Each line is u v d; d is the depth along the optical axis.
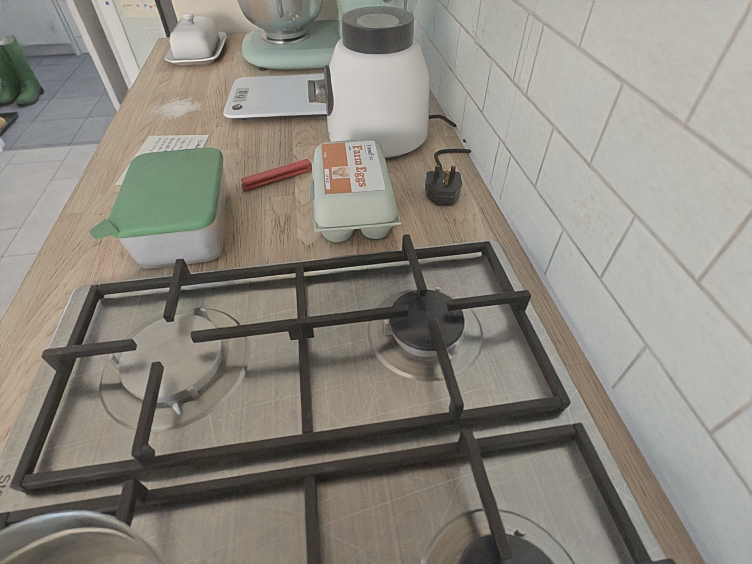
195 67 0.955
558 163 0.444
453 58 0.722
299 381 0.406
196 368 0.396
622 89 0.341
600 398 0.398
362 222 0.517
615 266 0.375
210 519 0.326
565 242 0.449
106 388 0.400
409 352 0.427
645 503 0.336
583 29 0.380
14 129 2.672
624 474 0.351
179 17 1.067
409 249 0.469
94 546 0.257
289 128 0.758
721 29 0.255
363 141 0.585
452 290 0.484
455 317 0.426
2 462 0.357
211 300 0.477
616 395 0.394
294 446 0.350
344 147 0.575
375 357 0.424
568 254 0.446
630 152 0.341
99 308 0.471
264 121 0.777
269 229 0.569
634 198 0.342
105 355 0.429
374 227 0.527
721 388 0.284
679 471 0.329
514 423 0.376
